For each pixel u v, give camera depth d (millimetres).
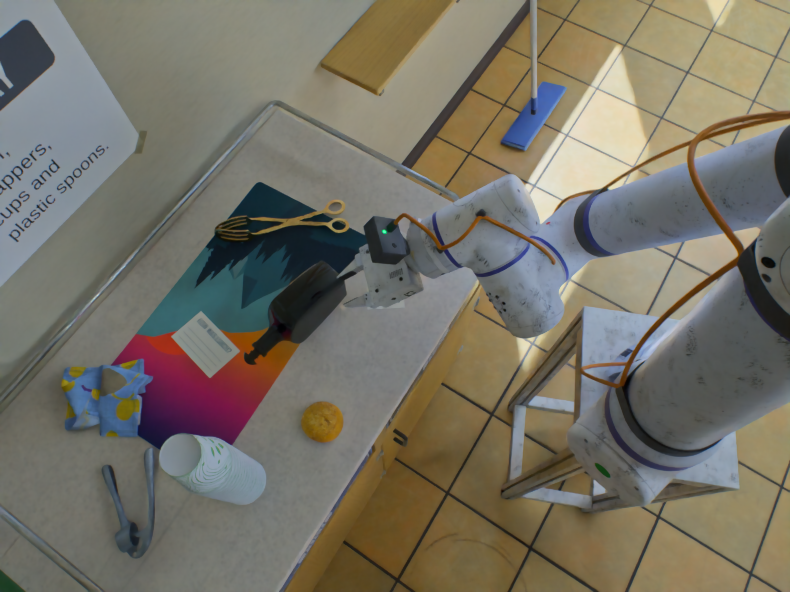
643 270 2284
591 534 1901
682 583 1843
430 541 1895
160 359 1125
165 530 1005
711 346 573
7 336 1009
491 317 2207
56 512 1018
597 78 2678
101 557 988
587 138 2541
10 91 788
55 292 1055
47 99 842
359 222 1249
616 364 969
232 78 1180
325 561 1612
